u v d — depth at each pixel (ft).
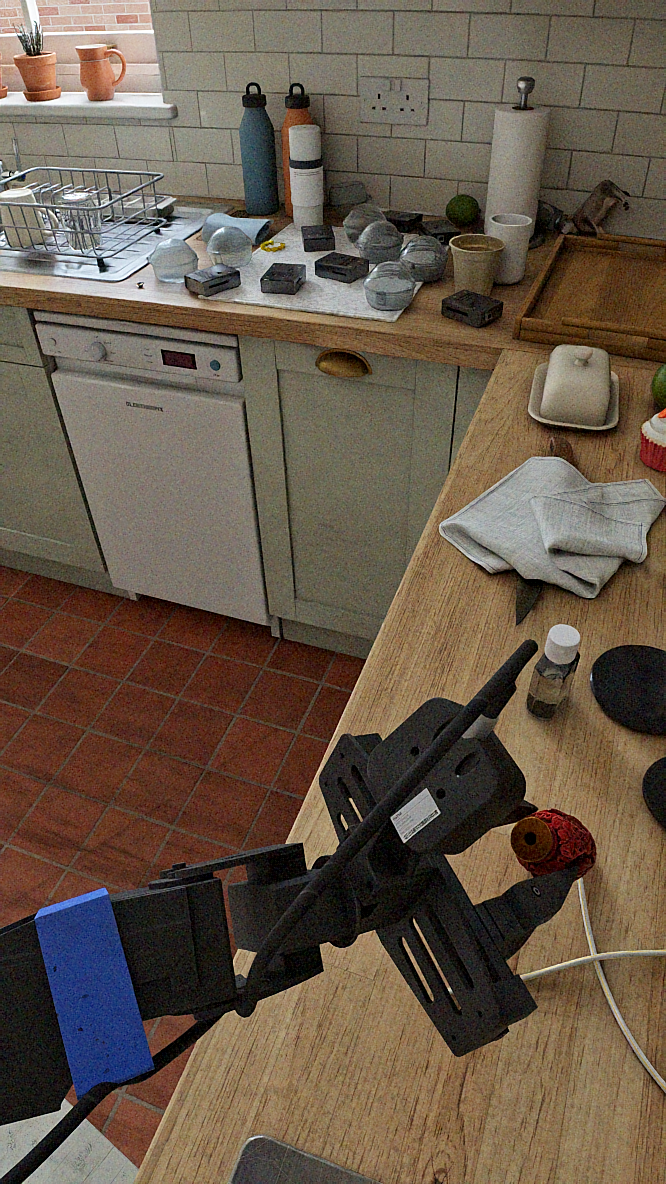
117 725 5.741
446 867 1.136
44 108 5.642
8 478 5.949
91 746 5.604
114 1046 0.830
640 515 2.623
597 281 4.256
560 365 3.148
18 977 0.837
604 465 2.925
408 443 4.438
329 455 4.698
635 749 1.956
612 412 3.145
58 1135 0.758
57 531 6.178
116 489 5.555
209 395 4.747
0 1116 0.788
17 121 5.879
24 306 4.558
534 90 4.575
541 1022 1.479
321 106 5.065
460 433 4.242
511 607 2.356
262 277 4.185
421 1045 1.454
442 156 5.017
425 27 4.547
